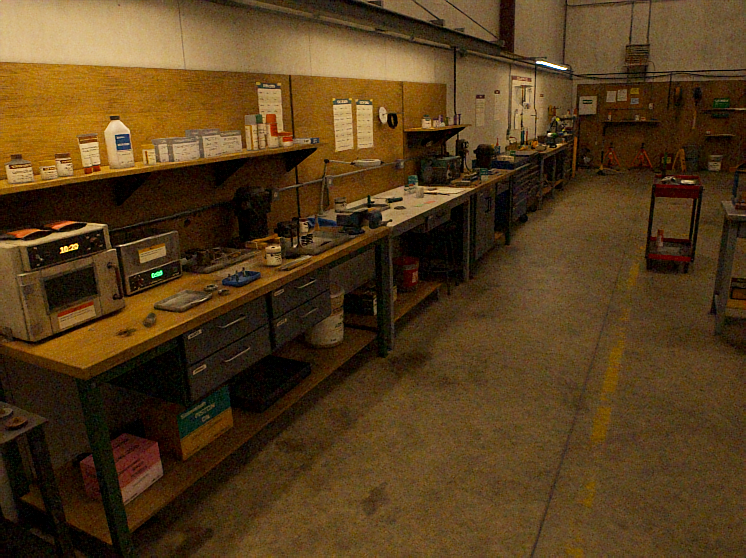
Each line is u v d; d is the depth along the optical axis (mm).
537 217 8422
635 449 2762
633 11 13427
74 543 2244
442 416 3128
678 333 4116
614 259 6091
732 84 12832
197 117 3040
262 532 2295
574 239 7023
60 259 1984
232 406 2986
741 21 12477
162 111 2823
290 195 3886
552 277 5534
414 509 2406
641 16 13376
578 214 8561
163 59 2816
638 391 3316
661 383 3398
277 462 2759
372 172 4940
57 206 2372
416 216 4034
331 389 3468
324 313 3080
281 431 3028
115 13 2539
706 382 3386
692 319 4367
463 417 3111
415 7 6084
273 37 3571
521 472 2625
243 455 2822
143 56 2706
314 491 2540
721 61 12869
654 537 2189
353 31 4444
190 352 2196
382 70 4954
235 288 2507
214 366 2328
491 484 2550
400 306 4407
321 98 4102
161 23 2779
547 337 4130
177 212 2985
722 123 13138
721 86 12945
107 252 2156
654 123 13812
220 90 3174
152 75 2742
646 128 13925
